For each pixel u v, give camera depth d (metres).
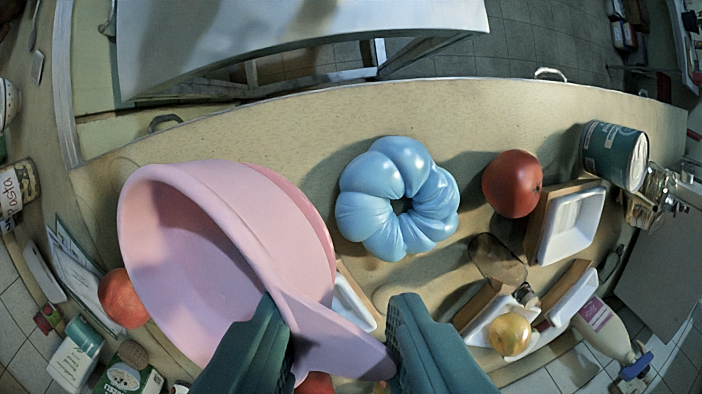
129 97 0.248
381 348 0.061
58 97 0.150
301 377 0.072
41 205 0.186
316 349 0.066
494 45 0.970
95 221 0.207
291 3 0.236
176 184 0.064
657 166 0.161
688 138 0.551
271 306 0.070
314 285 0.082
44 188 0.179
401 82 0.188
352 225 0.187
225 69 0.801
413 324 0.063
